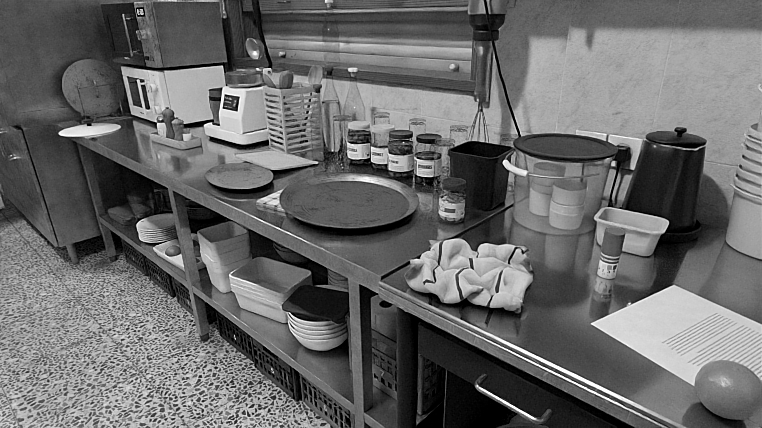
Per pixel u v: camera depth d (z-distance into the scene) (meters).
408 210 1.274
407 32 1.853
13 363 1.962
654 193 1.060
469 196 1.285
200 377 1.870
